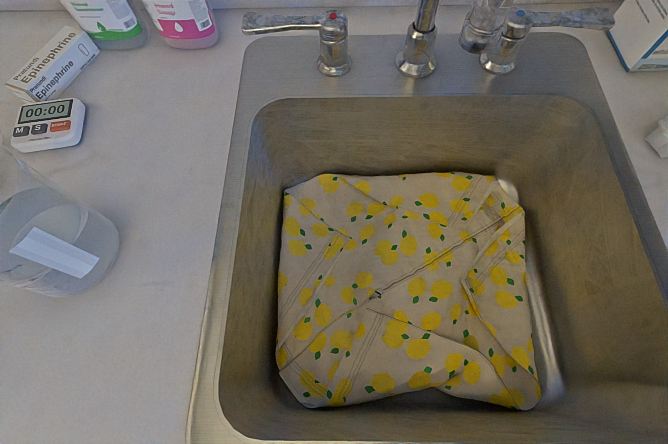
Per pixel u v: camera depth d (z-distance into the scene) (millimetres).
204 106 413
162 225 351
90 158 386
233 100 416
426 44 389
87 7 397
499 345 453
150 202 362
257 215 409
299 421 345
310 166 531
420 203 505
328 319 470
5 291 326
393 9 477
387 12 474
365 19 469
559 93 409
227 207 355
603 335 375
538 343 454
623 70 424
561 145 444
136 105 415
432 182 516
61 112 390
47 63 404
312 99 416
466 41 225
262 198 431
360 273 475
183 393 288
